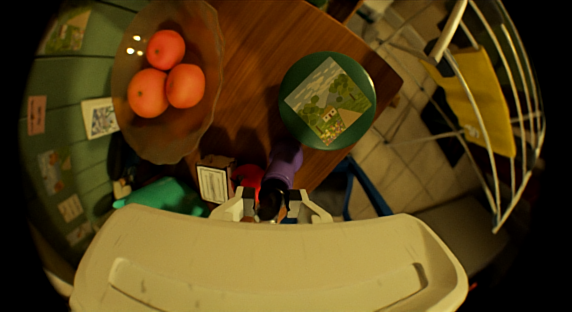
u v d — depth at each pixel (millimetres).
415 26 632
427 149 987
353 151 1097
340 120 131
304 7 172
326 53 118
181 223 68
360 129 131
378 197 543
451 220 868
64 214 151
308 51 192
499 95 92
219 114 235
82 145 191
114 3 101
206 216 278
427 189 1075
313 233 73
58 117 105
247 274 50
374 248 62
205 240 62
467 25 122
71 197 179
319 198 883
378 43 844
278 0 173
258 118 228
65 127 130
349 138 134
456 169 968
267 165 247
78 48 91
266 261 57
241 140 242
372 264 54
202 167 217
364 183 666
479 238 537
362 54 181
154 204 196
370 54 178
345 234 72
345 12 447
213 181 221
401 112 957
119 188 332
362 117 127
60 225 132
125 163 289
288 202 117
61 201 142
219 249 59
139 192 204
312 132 138
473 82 134
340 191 852
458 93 197
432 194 1079
